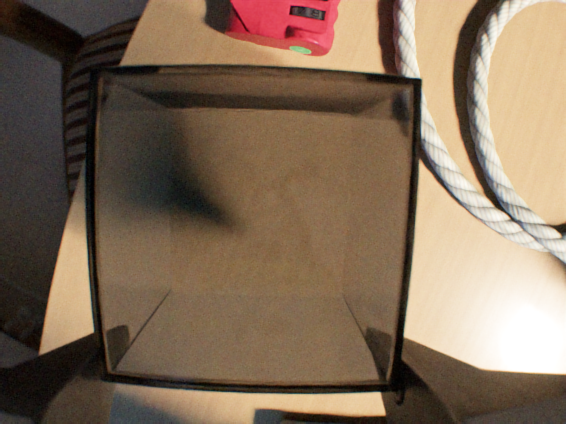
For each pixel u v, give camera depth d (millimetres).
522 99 169
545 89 169
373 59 162
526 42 165
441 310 179
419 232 173
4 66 812
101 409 90
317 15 139
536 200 175
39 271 887
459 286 178
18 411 59
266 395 178
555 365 189
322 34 140
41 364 78
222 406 177
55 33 372
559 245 159
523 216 161
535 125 171
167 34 154
